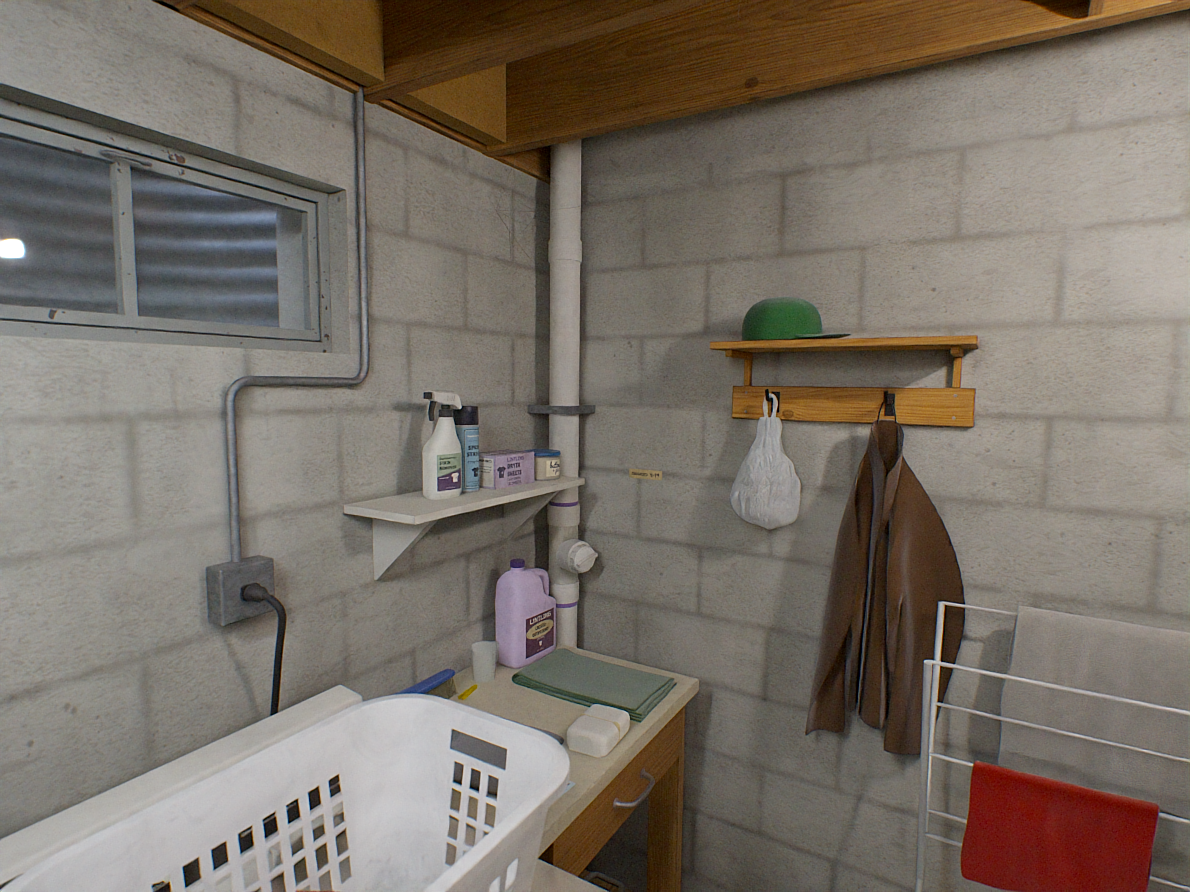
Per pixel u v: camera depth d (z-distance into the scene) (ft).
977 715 5.187
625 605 6.767
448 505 4.769
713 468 6.161
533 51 3.985
